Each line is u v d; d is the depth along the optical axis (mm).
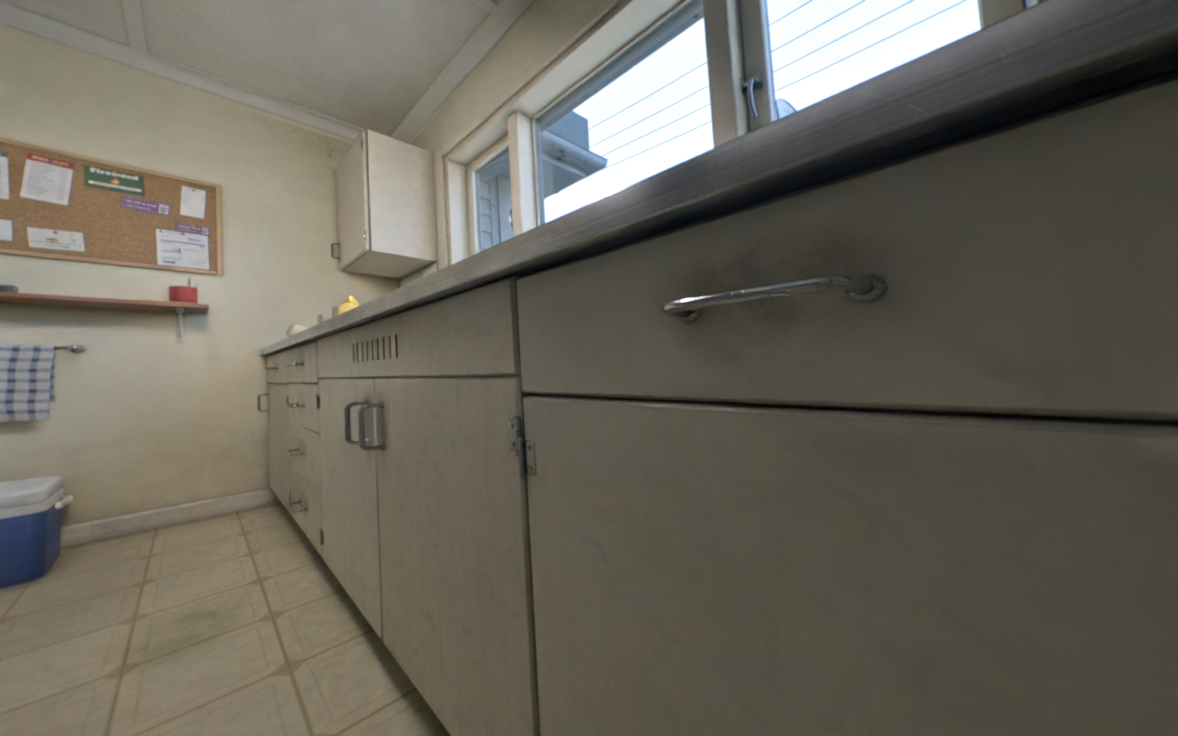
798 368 218
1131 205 140
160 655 809
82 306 1416
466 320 481
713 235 252
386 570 689
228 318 1709
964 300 171
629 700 305
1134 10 127
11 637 883
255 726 637
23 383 1294
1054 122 153
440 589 538
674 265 273
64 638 874
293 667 764
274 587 1056
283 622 905
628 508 304
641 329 294
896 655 188
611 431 315
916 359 182
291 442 1344
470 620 480
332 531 956
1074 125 149
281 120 1894
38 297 1262
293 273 1881
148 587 1078
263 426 1762
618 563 311
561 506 359
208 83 1705
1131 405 141
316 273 1945
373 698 685
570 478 350
